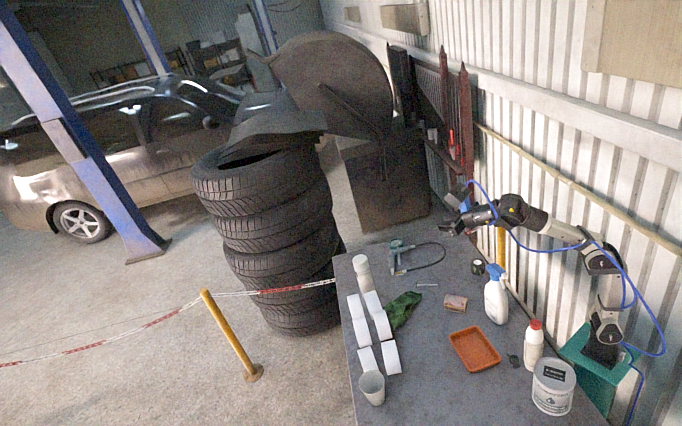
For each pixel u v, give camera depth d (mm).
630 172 1170
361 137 2722
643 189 1138
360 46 2442
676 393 1229
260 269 2111
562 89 1392
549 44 1397
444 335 1309
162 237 4376
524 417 1020
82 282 3910
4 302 3942
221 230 2109
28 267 4550
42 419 2461
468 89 1959
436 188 3675
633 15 926
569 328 1832
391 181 3154
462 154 2245
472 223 981
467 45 2113
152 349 2784
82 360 2865
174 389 2413
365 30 5278
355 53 2434
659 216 1118
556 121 1475
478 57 2001
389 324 1410
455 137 2286
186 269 3639
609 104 1181
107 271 3986
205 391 2341
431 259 1672
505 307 1242
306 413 2053
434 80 2425
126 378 2596
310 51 2390
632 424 1516
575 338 1166
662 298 1179
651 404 1366
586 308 1621
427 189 3242
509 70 1726
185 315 3035
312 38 2373
